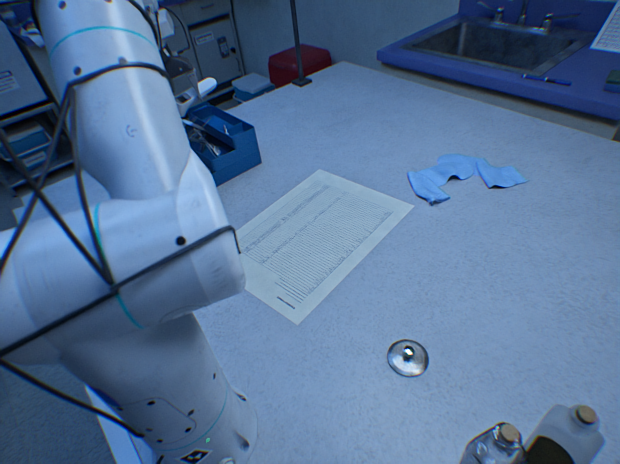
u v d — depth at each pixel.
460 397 0.603
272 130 1.300
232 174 1.105
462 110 1.266
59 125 0.332
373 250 0.850
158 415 0.418
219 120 1.211
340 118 1.313
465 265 0.793
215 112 1.225
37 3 0.380
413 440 0.565
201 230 0.319
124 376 0.365
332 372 0.654
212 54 3.283
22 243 0.305
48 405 1.592
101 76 0.347
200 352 0.436
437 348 0.667
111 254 0.305
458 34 1.781
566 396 0.588
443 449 0.553
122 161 0.336
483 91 1.400
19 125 2.803
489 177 0.967
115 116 0.340
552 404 0.582
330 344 0.693
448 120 1.228
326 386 0.638
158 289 0.317
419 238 0.863
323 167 1.107
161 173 0.338
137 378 0.373
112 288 0.296
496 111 1.238
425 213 0.921
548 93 1.218
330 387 0.636
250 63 3.458
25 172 0.250
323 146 1.191
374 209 0.950
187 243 0.316
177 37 3.017
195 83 1.041
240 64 3.497
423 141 1.153
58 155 2.988
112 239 0.308
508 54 1.682
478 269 0.782
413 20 2.089
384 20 2.222
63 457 1.435
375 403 0.610
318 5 2.530
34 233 0.312
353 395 0.622
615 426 0.552
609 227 0.828
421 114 1.275
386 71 1.675
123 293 0.309
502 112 1.230
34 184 0.254
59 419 1.543
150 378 0.381
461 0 1.833
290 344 0.702
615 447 0.533
